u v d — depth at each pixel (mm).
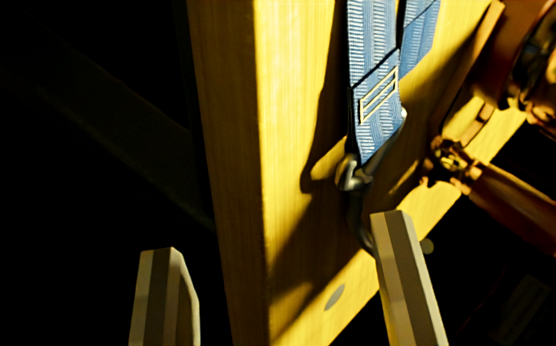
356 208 332
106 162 459
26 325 1683
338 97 276
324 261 364
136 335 155
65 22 1291
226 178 280
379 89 275
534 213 381
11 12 506
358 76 263
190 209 419
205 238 425
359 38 252
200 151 368
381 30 260
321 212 325
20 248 1523
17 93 498
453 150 403
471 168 398
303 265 344
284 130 256
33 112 499
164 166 434
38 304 1678
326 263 368
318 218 326
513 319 2647
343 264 391
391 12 260
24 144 1373
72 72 474
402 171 384
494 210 393
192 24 228
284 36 223
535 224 381
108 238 1765
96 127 450
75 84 469
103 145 445
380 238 168
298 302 367
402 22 280
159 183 428
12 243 1494
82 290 1794
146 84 1568
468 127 437
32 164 1420
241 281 337
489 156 527
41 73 474
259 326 360
